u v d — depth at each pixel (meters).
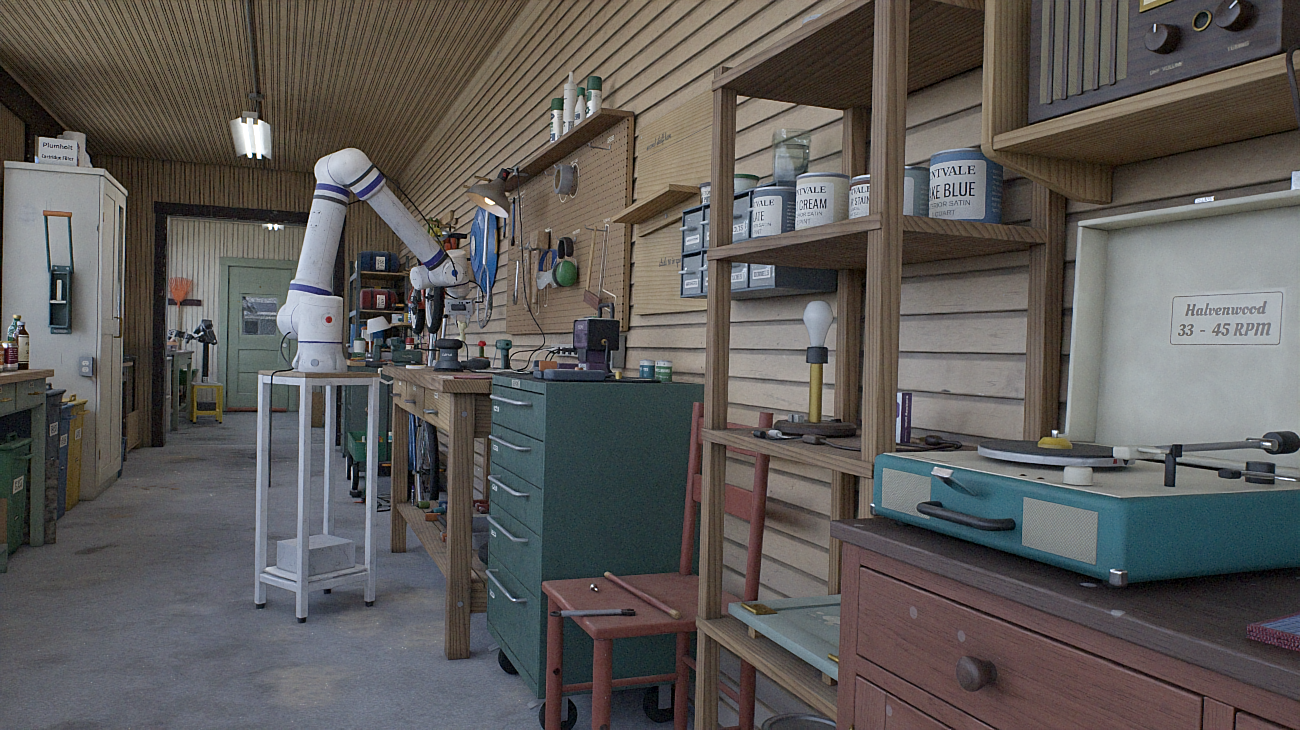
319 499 5.909
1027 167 1.241
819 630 1.588
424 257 3.746
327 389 3.671
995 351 1.509
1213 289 1.122
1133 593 0.819
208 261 12.740
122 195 6.263
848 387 1.847
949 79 1.638
